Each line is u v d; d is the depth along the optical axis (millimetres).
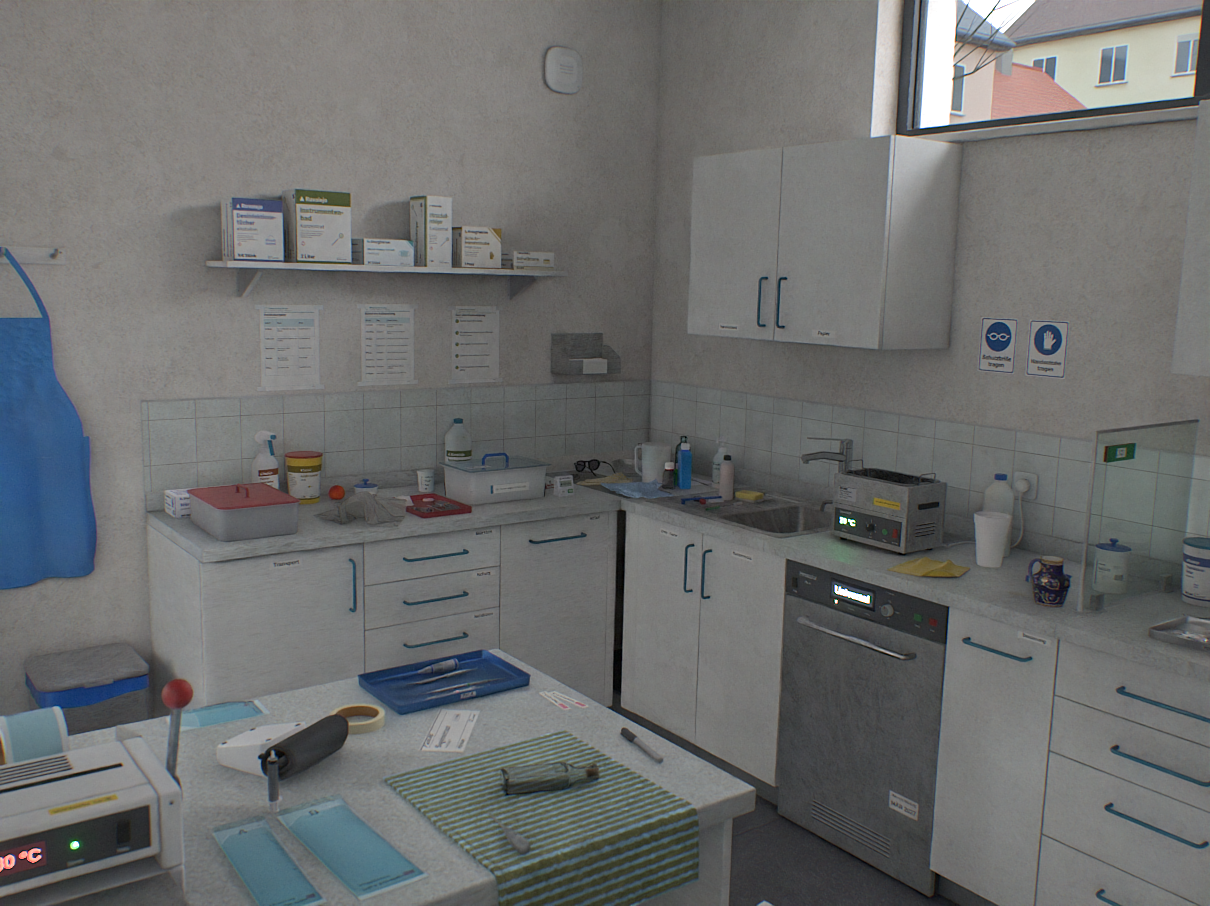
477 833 1584
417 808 1659
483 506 3862
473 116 4167
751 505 4018
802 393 4135
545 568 3917
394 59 3950
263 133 3713
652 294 4793
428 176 4091
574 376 4608
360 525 3523
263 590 3309
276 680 3373
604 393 4709
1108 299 3156
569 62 4341
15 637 3473
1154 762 2524
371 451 4105
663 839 1637
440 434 4267
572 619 4020
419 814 1644
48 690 3224
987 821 2899
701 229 3999
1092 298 3194
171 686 1392
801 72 4024
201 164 3608
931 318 3525
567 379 4589
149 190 3525
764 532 3551
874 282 3385
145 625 3706
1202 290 2606
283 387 3873
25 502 3387
